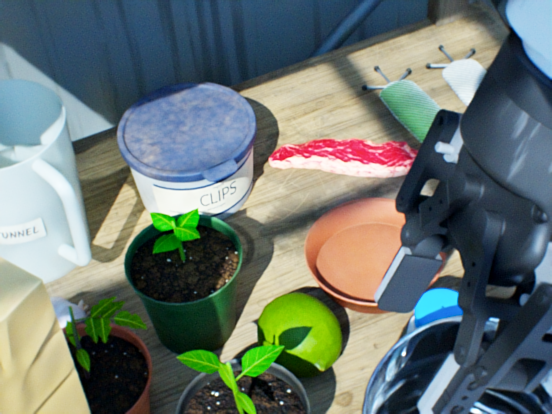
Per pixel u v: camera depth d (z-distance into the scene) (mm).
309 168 963
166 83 1262
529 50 404
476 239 437
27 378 483
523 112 398
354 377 802
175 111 921
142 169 871
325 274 873
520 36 391
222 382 715
